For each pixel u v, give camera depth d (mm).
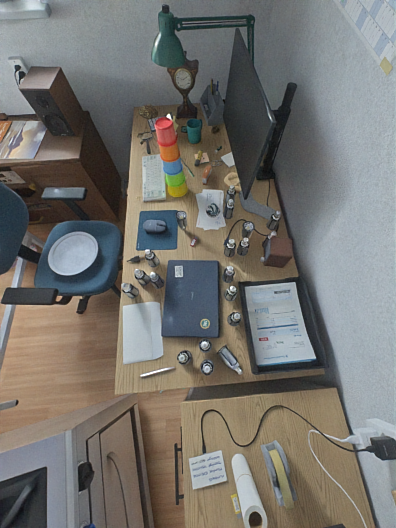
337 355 742
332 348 768
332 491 630
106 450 828
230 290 781
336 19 616
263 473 647
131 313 847
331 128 676
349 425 708
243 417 701
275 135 915
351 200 615
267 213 1026
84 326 1531
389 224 500
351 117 590
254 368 716
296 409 709
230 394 829
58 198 1170
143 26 1050
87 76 1215
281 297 850
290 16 871
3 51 1090
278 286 857
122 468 831
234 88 866
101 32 1057
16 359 1450
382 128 498
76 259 1218
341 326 707
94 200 1512
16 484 558
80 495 633
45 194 1174
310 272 879
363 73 538
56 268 1166
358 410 658
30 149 1211
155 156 1150
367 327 594
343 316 693
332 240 717
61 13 989
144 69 1208
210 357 789
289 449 669
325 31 667
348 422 712
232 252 908
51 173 1262
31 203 1537
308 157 823
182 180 1004
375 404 588
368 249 568
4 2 955
